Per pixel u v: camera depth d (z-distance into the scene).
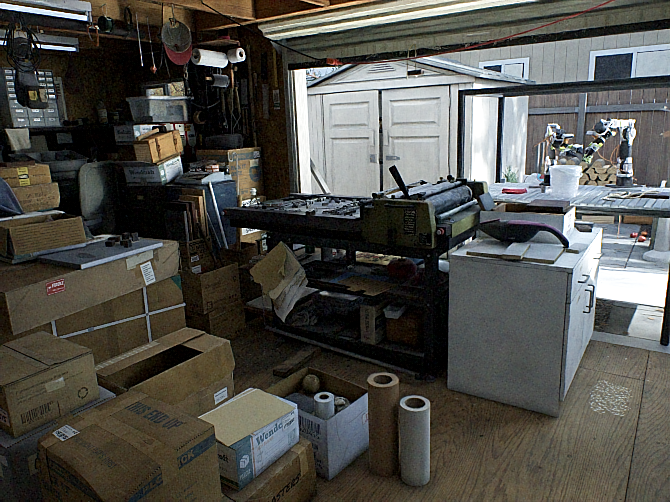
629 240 5.710
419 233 2.560
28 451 1.513
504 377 2.553
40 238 2.217
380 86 5.151
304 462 1.905
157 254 2.413
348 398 2.340
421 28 3.371
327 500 1.972
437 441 2.304
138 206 3.886
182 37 3.078
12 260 2.193
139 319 2.475
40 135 4.529
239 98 4.390
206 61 3.871
